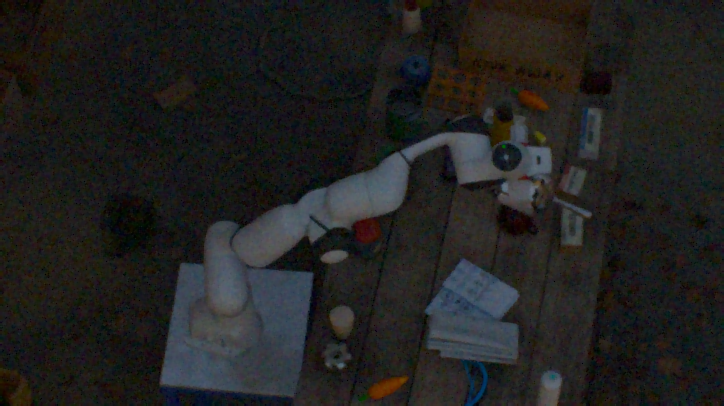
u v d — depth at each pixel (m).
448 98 4.387
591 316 4.074
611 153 4.352
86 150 5.365
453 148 3.643
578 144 4.370
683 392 4.821
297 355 4.145
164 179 5.293
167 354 4.154
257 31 5.633
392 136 4.382
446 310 4.082
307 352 4.035
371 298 4.118
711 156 5.300
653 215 5.176
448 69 4.437
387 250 4.196
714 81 5.473
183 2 5.716
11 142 5.391
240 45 5.599
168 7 5.705
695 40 5.575
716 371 4.857
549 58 4.532
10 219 5.218
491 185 3.624
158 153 5.350
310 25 5.642
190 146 5.364
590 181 4.303
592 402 4.811
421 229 4.230
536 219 4.239
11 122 5.361
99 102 5.476
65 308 5.028
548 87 4.471
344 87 5.487
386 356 4.024
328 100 5.453
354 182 3.646
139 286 5.068
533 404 3.941
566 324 4.063
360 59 5.553
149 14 5.689
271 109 5.442
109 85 5.516
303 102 5.455
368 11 5.672
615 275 5.055
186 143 5.372
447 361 4.013
